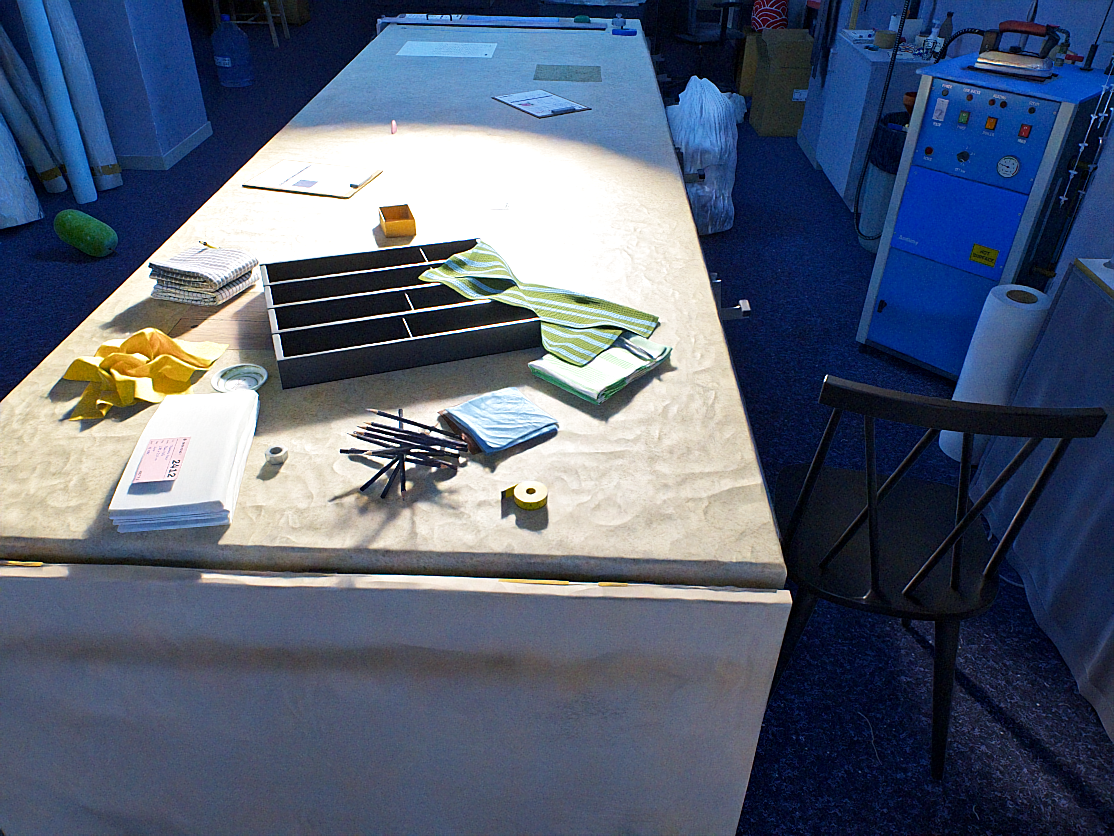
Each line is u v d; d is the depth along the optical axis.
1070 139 2.573
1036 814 1.754
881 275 3.108
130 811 1.448
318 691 1.256
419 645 1.190
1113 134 2.259
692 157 3.967
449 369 1.574
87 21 4.468
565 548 1.186
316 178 2.391
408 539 1.196
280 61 7.189
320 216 2.178
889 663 2.066
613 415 1.458
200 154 5.143
